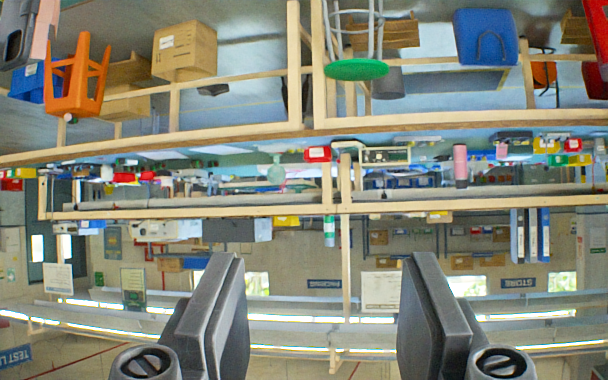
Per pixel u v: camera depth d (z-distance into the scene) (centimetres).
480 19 239.6
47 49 252.9
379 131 212.0
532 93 277.1
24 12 50.3
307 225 850.3
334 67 209.6
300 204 300.0
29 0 50.1
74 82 251.2
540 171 710.9
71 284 322.6
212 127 585.2
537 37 281.2
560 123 192.7
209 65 265.8
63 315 300.4
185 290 905.1
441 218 299.3
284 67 355.4
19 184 739.8
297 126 226.8
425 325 9.0
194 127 579.1
